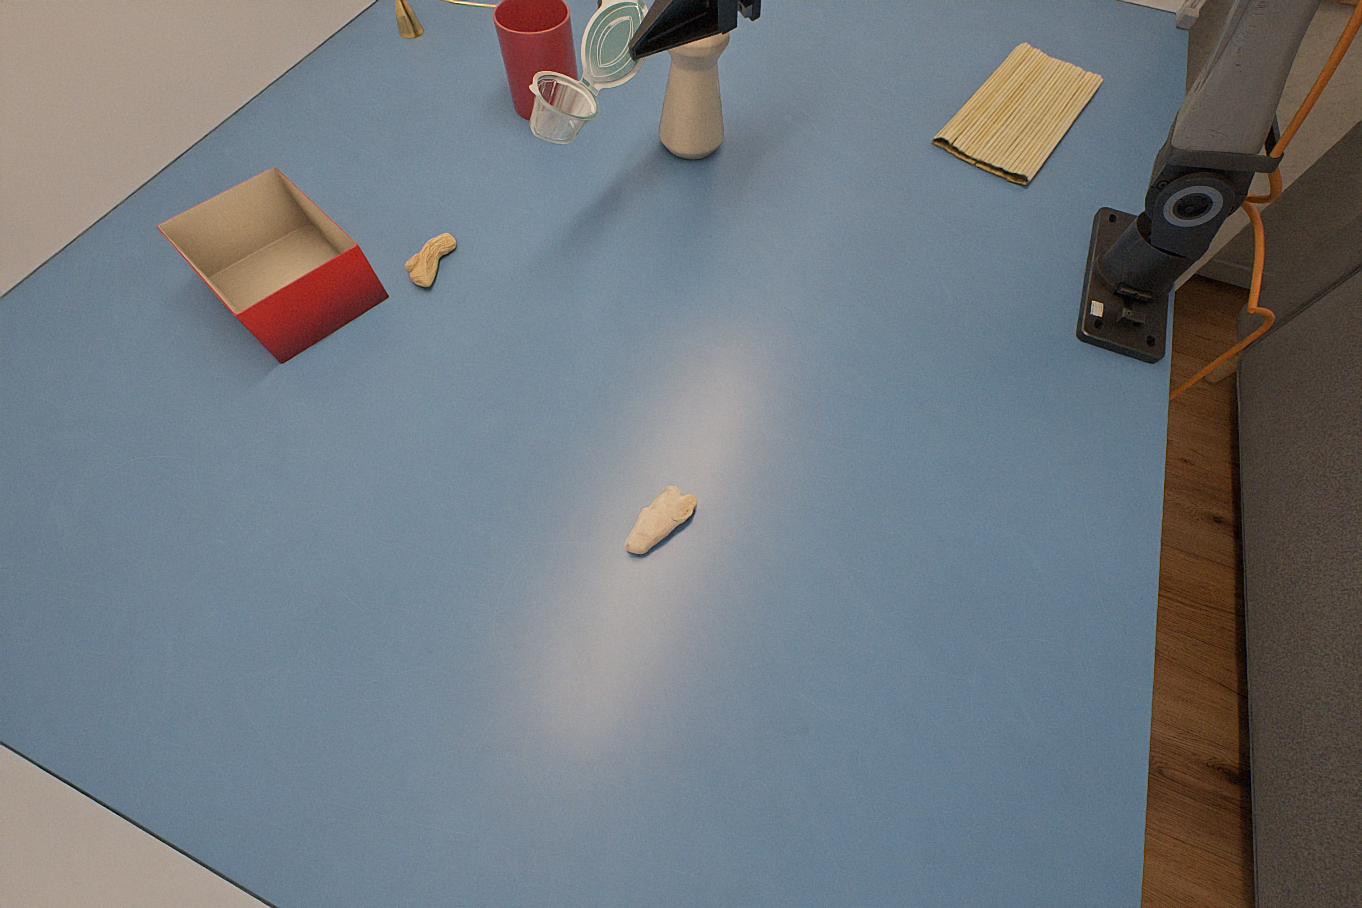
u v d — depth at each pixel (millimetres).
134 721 398
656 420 514
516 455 495
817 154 680
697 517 474
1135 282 561
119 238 598
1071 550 468
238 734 396
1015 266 606
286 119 689
